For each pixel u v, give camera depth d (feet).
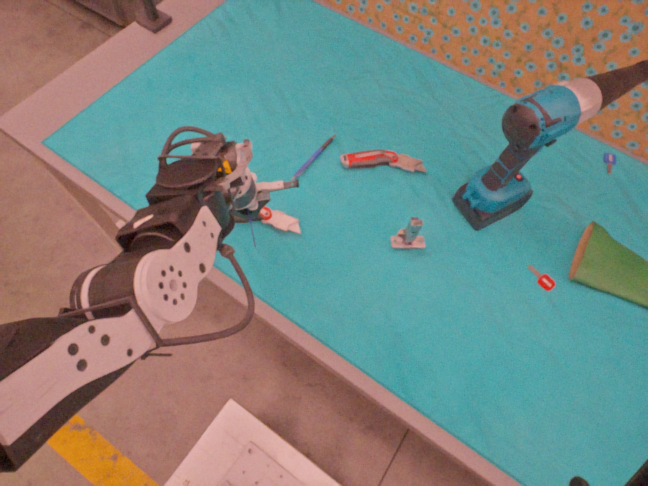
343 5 3.302
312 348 2.152
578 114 1.771
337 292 2.289
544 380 2.122
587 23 2.409
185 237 1.204
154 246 1.234
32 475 3.845
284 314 2.223
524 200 2.434
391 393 2.069
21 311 4.515
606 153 2.780
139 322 1.002
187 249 1.194
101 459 3.924
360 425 4.144
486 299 2.304
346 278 2.327
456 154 2.742
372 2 3.131
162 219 1.211
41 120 2.740
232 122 2.789
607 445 1.998
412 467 3.997
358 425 4.144
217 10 3.286
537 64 2.754
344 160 2.686
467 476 3.981
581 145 2.818
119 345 0.937
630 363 2.177
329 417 4.166
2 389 0.703
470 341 2.197
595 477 1.935
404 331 2.207
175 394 4.205
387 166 2.678
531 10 2.533
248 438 2.658
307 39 3.177
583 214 2.574
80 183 2.537
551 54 2.654
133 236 1.339
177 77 2.951
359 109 2.883
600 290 2.315
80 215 5.059
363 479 3.937
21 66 6.109
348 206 2.534
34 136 2.680
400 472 3.975
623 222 2.560
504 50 2.814
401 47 3.178
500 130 2.849
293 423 4.129
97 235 4.950
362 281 2.323
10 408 0.709
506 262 2.408
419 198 2.579
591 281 2.296
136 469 3.899
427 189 2.611
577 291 2.345
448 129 2.835
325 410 4.193
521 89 2.950
